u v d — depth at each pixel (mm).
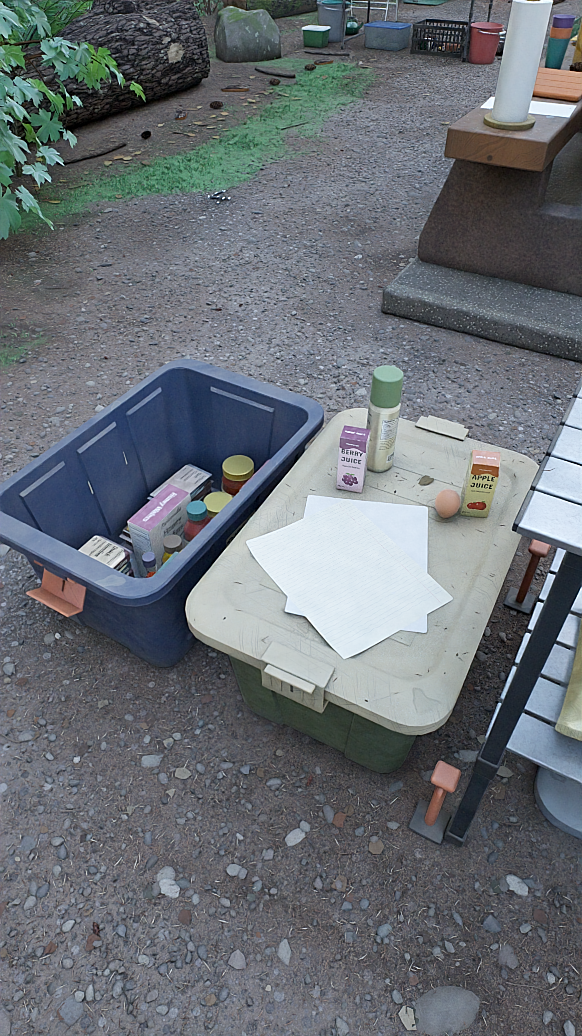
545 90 2230
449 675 947
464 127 1988
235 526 1315
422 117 4236
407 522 1178
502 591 1489
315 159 3655
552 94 2208
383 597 1056
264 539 1144
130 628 1263
